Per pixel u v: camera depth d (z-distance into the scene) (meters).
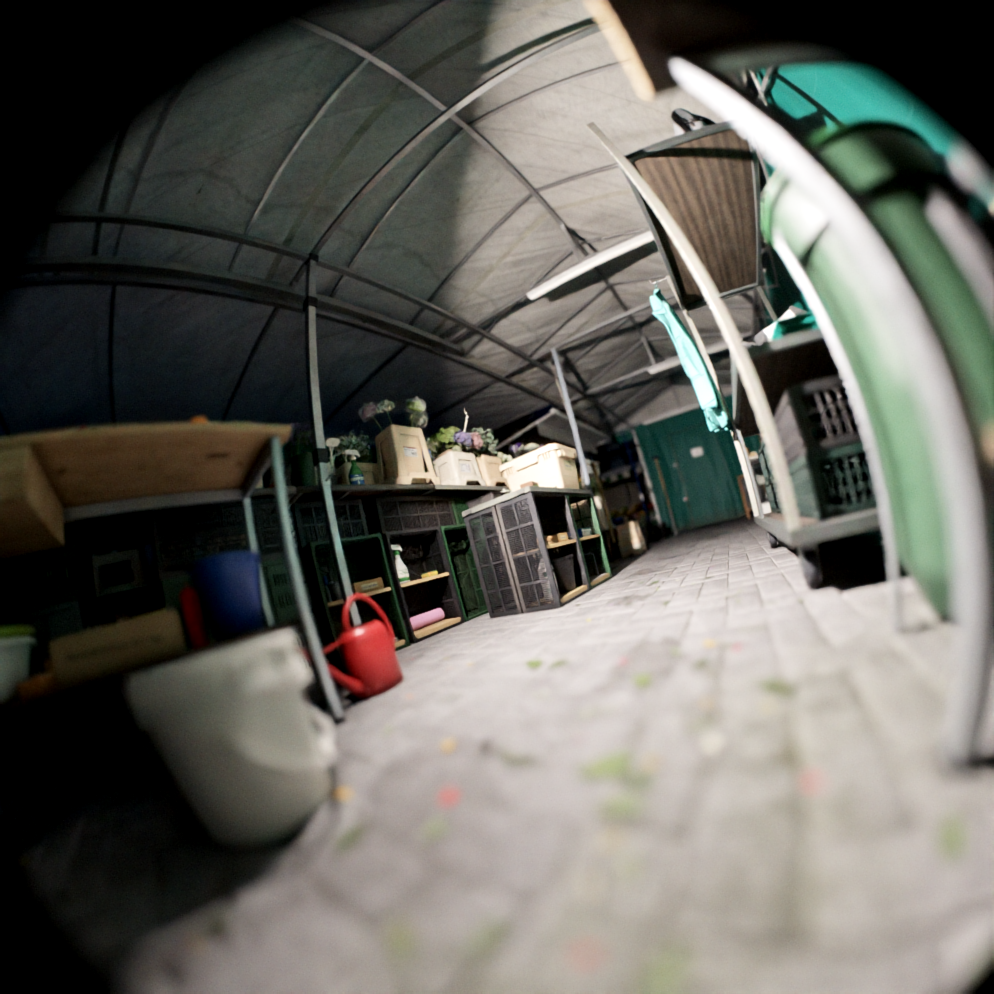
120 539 0.885
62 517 0.403
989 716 0.122
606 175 1.424
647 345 4.054
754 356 0.712
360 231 1.426
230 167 0.570
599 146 1.151
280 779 0.360
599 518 3.989
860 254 0.139
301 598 0.765
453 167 1.258
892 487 0.407
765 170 0.885
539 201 1.714
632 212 1.775
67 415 1.043
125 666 0.418
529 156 1.276
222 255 1.011
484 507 1.876
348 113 0.647
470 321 2.686
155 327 1.098
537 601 1.817
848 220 0.124
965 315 0.152
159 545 0.837
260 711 0.365
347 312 1.789
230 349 1.719
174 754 0.276
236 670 0.340
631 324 3.763
